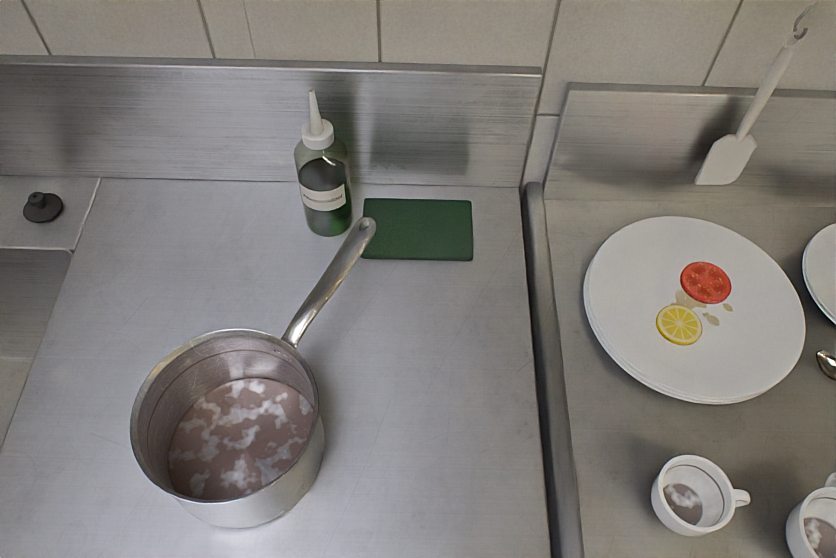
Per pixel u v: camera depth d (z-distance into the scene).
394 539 0.684
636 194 0.962
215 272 0.866
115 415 0.754
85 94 0.828
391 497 0.708
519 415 0.763
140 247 0.886
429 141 0.885
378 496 0.709
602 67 0.806
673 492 0.725
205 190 0.945
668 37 0.769
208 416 0.750
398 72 0.793
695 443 0.769
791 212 0.969
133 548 0.674
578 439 0.769
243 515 0.645
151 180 0.953
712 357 0.806
